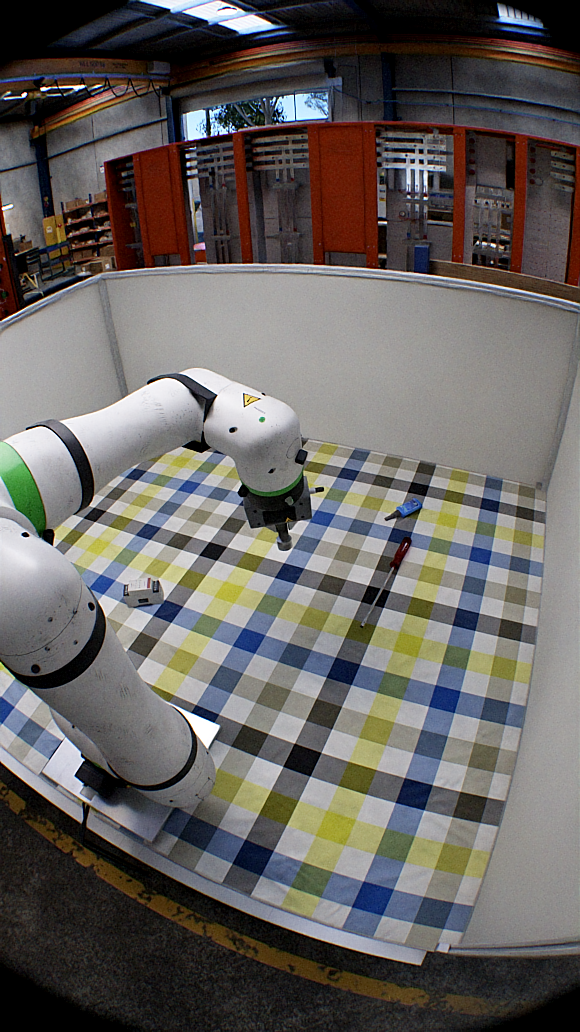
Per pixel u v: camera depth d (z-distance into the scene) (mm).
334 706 925
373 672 981
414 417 1462
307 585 1173
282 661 1012
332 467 1534
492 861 632
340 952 1073
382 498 1409
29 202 10117
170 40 5875
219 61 6707
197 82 7187
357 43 5757
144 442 616
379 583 1167
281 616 1105
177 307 1525
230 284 1403
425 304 1226
